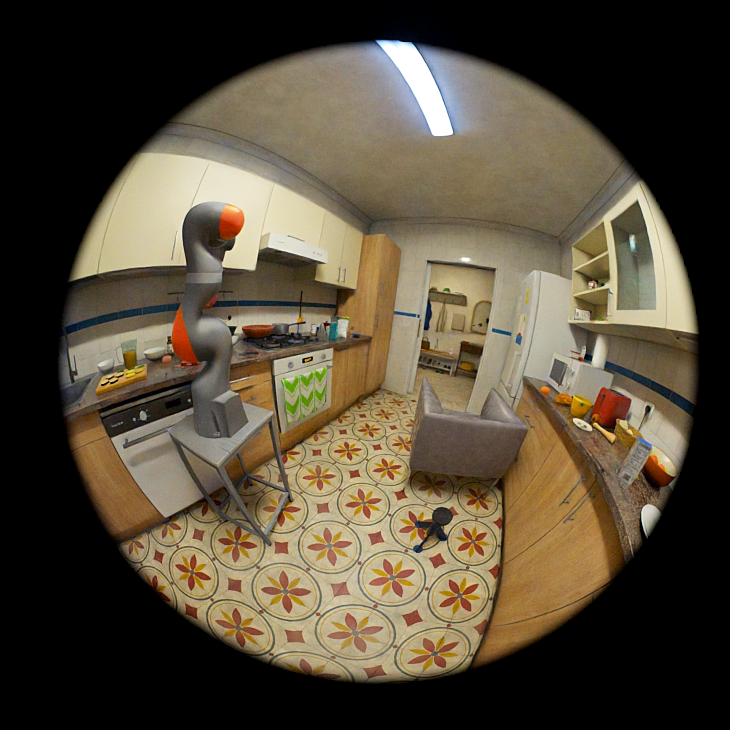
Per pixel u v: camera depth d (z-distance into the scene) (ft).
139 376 1.254
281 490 3.009
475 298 12.437
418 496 3.759
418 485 4.105
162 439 1.492
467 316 13.004
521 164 2.030
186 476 1.818
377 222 8.031
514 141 1.393
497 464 3.079
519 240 5.477
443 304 13.433
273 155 2.673
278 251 3.419
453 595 1.317
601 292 1.947
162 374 1.668
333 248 5.326
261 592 0.993
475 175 3.282
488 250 6.252
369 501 3.538
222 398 1.707
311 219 4.156
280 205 3.168
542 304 3.778
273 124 1.452
